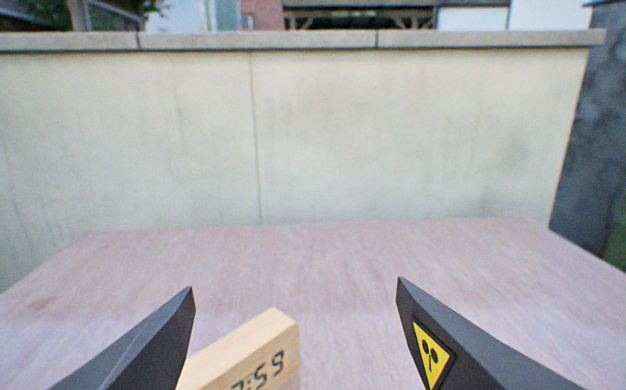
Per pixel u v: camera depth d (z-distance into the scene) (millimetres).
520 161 1092
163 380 87
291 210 1117
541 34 950
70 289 586
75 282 607
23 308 538
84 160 1037
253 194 1094
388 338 466
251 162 1059
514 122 1050
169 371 90
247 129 1026
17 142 1012
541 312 514
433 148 1067
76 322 505
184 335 99
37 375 414
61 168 1042
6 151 1019
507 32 945
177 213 1105
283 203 1108
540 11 2421
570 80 1016
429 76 996
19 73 951
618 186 1225
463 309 523
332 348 450
